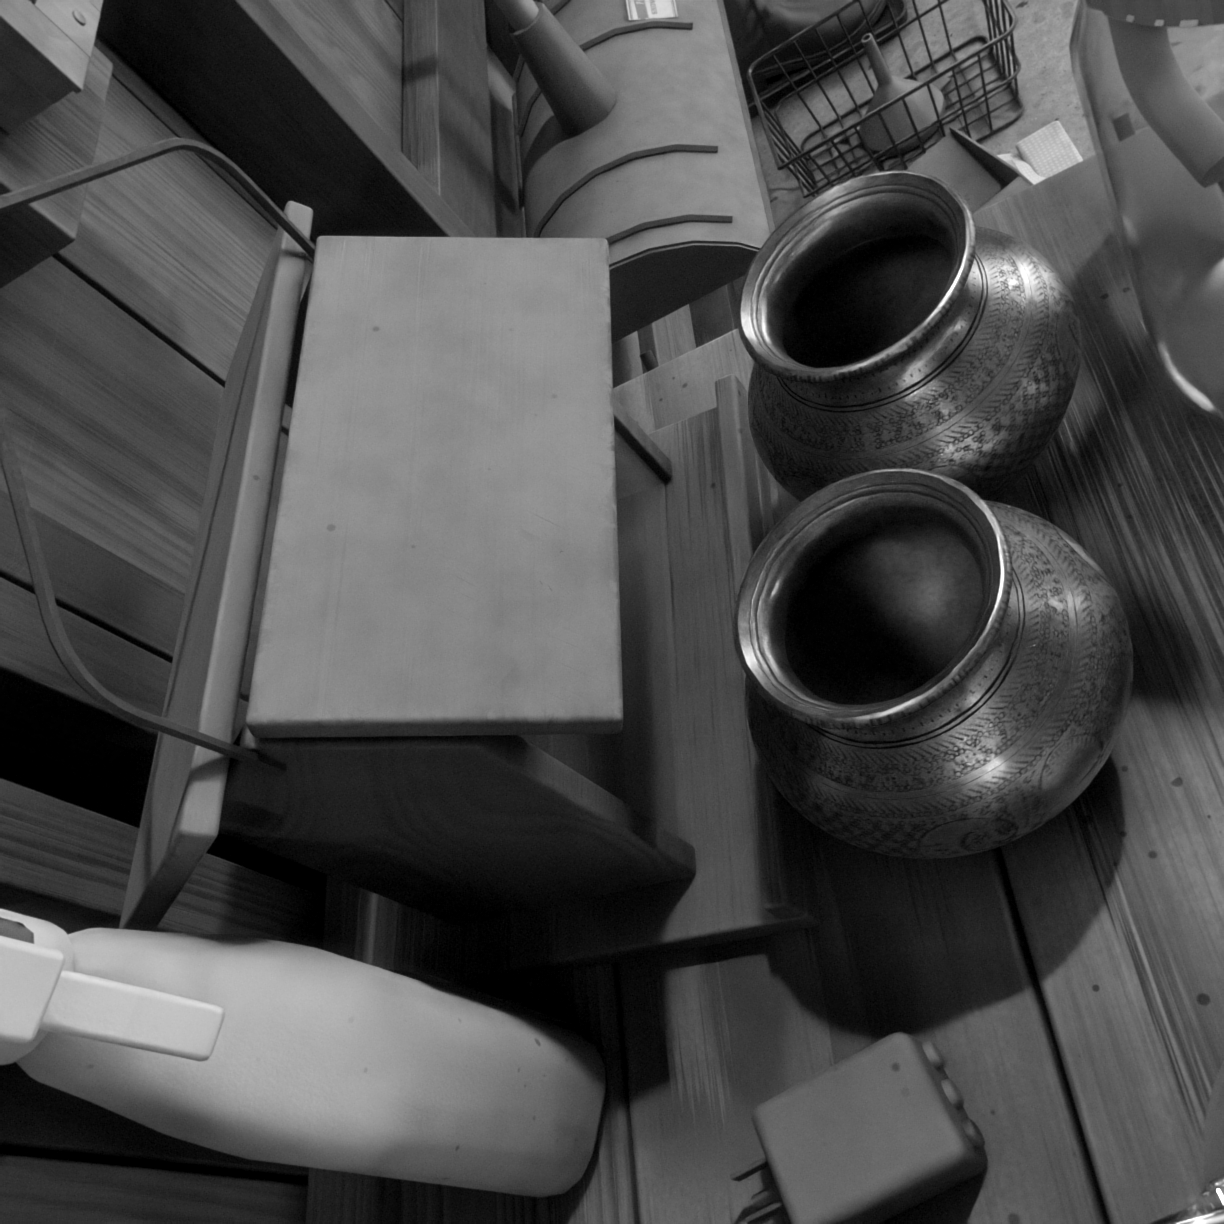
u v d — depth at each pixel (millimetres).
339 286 412
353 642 339
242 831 389
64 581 488
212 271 811
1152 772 388
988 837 340
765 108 1768
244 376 447
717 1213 396
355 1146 334
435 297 411
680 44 1222
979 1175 362
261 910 520
